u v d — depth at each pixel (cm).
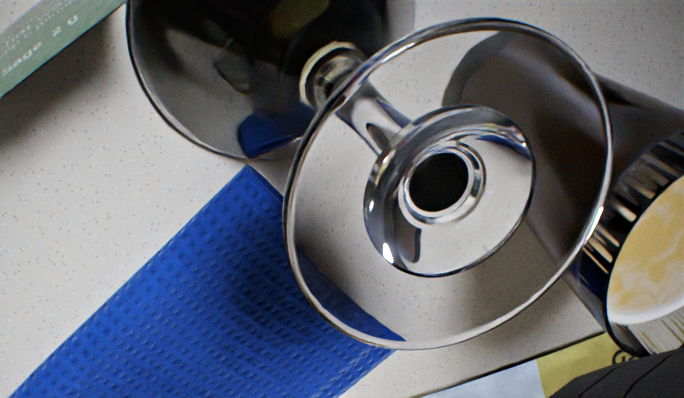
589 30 34.3
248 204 32.1
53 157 29.7
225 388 37.3
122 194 31.5
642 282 28.1
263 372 37.5
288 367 37.9
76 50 27.8
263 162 32.8
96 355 33.8
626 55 35.6
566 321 44.2
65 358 33.7
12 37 24.2
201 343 35.4
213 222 32.2
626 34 35.0
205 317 34.7
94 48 28.0
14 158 29.3
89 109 29.2
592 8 33.7
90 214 31.5
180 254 32.5
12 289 32.2
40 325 33.6
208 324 35.0
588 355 44.0
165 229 33.0
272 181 33.4
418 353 41.8
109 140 30.1
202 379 36.6
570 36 34.1
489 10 32.2
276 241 33.6
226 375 36.9
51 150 29.6
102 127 29.7
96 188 31.0
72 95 28.7
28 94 28.1
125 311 33.1
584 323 44.8
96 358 33.9
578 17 33.7
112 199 31.5
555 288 42.5
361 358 39.4
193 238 32.3
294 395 39.0
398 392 43.0
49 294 32.9
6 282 31.9
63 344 33.7
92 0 22.3
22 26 24.5
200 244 32.4
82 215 31.5
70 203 31.0
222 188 32.2
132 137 30.4
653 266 27.8
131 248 33.0
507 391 43.2
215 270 33.4
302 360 37.9
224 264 33.4
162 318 33.9
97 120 29.5
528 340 44.1
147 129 30.4
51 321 33.6
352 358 38.8
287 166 33.3
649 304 28.9
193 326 34.8
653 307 29.1
